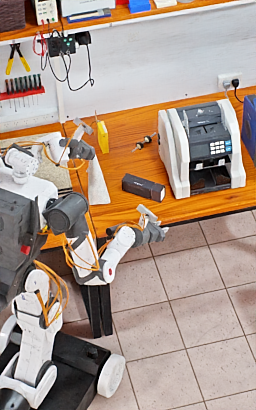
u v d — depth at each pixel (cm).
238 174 421.9
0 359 441.0
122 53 441.0
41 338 408.9
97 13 389.5
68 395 426.8
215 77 465.4
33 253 357.2
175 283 490.0
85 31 405.0
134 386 448.7
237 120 458.4
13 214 334.1
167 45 444.2
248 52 459.3
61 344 443.1
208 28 443.0
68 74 442.0
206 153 410.0
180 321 473.5
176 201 423.1
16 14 380.4
